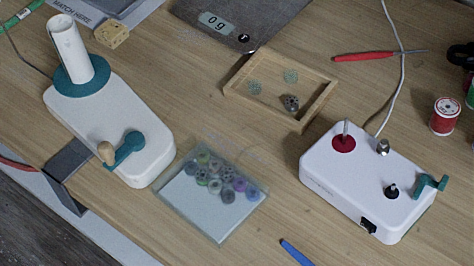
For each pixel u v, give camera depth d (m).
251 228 0.744
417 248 0.714
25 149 0.838
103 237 1.444
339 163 0.735
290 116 0.834
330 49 0.909
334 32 0.929
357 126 0.767
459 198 0.749
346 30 0.930
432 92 0.849
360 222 0.709
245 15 0.938
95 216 1.479
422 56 0.889
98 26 0.970
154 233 0.749
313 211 0.752
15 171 1.573
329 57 0.900
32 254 1.633
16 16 0.984
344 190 0.713
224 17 0.939
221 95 0.871
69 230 1.668
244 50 0.895
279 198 0.766
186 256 0.728
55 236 1.660
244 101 0.843
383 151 0.722
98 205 0.777
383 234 0.697
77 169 0.807
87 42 0.952
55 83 0.822
